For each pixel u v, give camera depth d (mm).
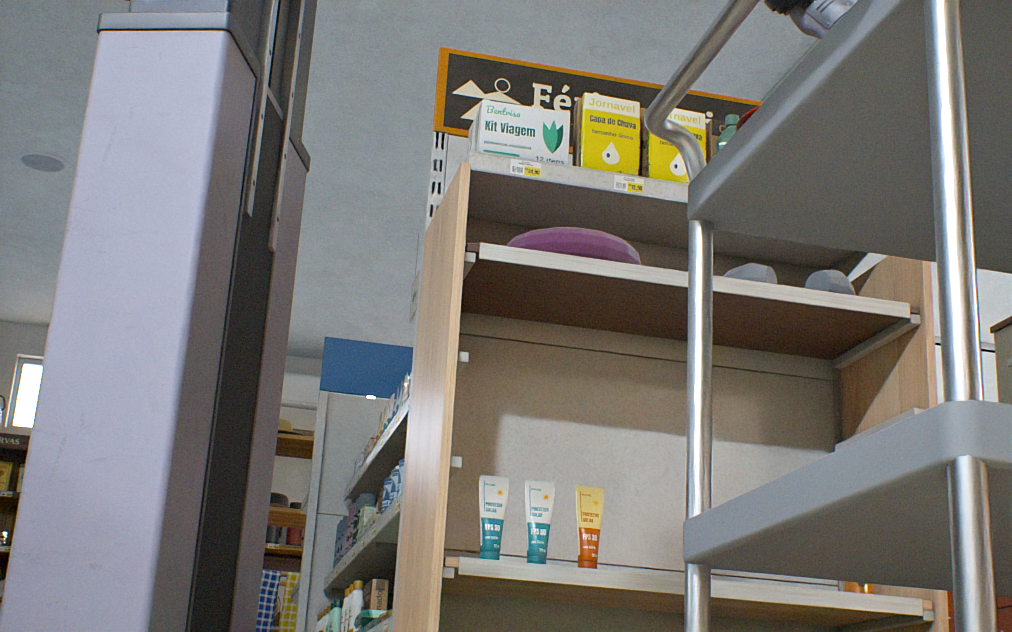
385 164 5781
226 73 1042
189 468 976
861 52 1073
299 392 8243
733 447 2704
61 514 931
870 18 1050
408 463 2514
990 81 1105
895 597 2323
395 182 5951
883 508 1001
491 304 2589
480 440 2583
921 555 1180
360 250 6746
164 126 1022
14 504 7772
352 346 4755
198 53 1040
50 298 7710
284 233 1210
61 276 990
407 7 4592
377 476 4193
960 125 933
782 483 1099
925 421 894
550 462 2603
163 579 929
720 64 4839
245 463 1107
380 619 2970
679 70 1307
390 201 6150
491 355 2640
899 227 1394
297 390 8244
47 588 915
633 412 2675
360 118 5388
